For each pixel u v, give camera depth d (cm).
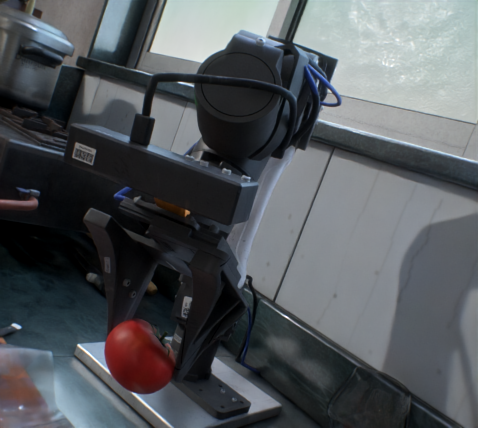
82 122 154.8
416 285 73.7
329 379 78.7
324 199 87.5
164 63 152.1
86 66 153.0
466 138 88.5
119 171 33.4
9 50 119.4
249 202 32.7
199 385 70.9
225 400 69.4
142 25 163.0
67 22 175.9
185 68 144.2
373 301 77.9
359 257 80.9
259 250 95.9
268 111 34.6
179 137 119.4
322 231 86.7
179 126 120.1
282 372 85.0
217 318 40.9
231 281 37.3
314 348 81.5
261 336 89.5
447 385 68.4
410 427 68.8
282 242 92.3
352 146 81.9
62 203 94.5
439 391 68.9
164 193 32.4
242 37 36.5
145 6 163.8
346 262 82.4
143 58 160.8
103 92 148.9
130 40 164.4
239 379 79.8
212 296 36.6
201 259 34.9
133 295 43.1
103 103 147.8
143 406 63.7
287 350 85.1
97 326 83.9
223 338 71.2
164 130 124.4
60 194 93.7
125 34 162.8
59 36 125.3
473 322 67.4
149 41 160.1
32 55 120.9
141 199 38.5
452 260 70.7
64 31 176.4
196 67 140.7
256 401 74.7
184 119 119.2
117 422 60.8
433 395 69.4
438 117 92.7
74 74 158.0
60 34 126.4
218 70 35.4
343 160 86.2
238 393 72.8
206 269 34.6
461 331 68.3
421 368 71.1
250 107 34.7
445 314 70.1
